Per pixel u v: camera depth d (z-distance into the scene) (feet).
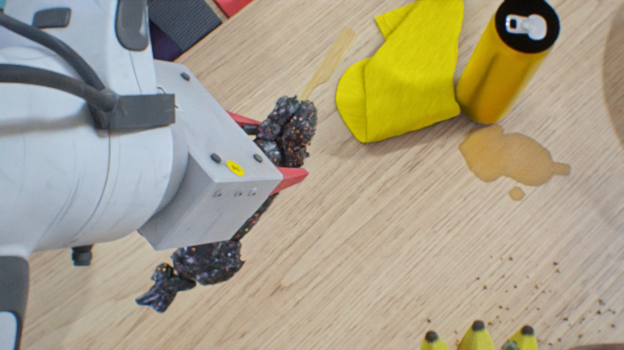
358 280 2.399
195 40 2.778
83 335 2.289
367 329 2.355
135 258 2.370
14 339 1.140
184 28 2.717
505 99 2.414
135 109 1.214
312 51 2.627
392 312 2.376
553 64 2.679
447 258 2.441
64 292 2.323
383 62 2.582
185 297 2.345
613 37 2.729
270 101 2.560
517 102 2.624
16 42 1.323
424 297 2.398
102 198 1.214
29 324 2.288
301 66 2.607
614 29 2.739
